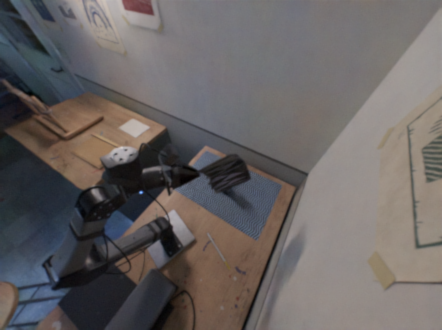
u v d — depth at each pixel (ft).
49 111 3.364
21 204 5.909
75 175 3.278
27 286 3.568
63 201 6.004
